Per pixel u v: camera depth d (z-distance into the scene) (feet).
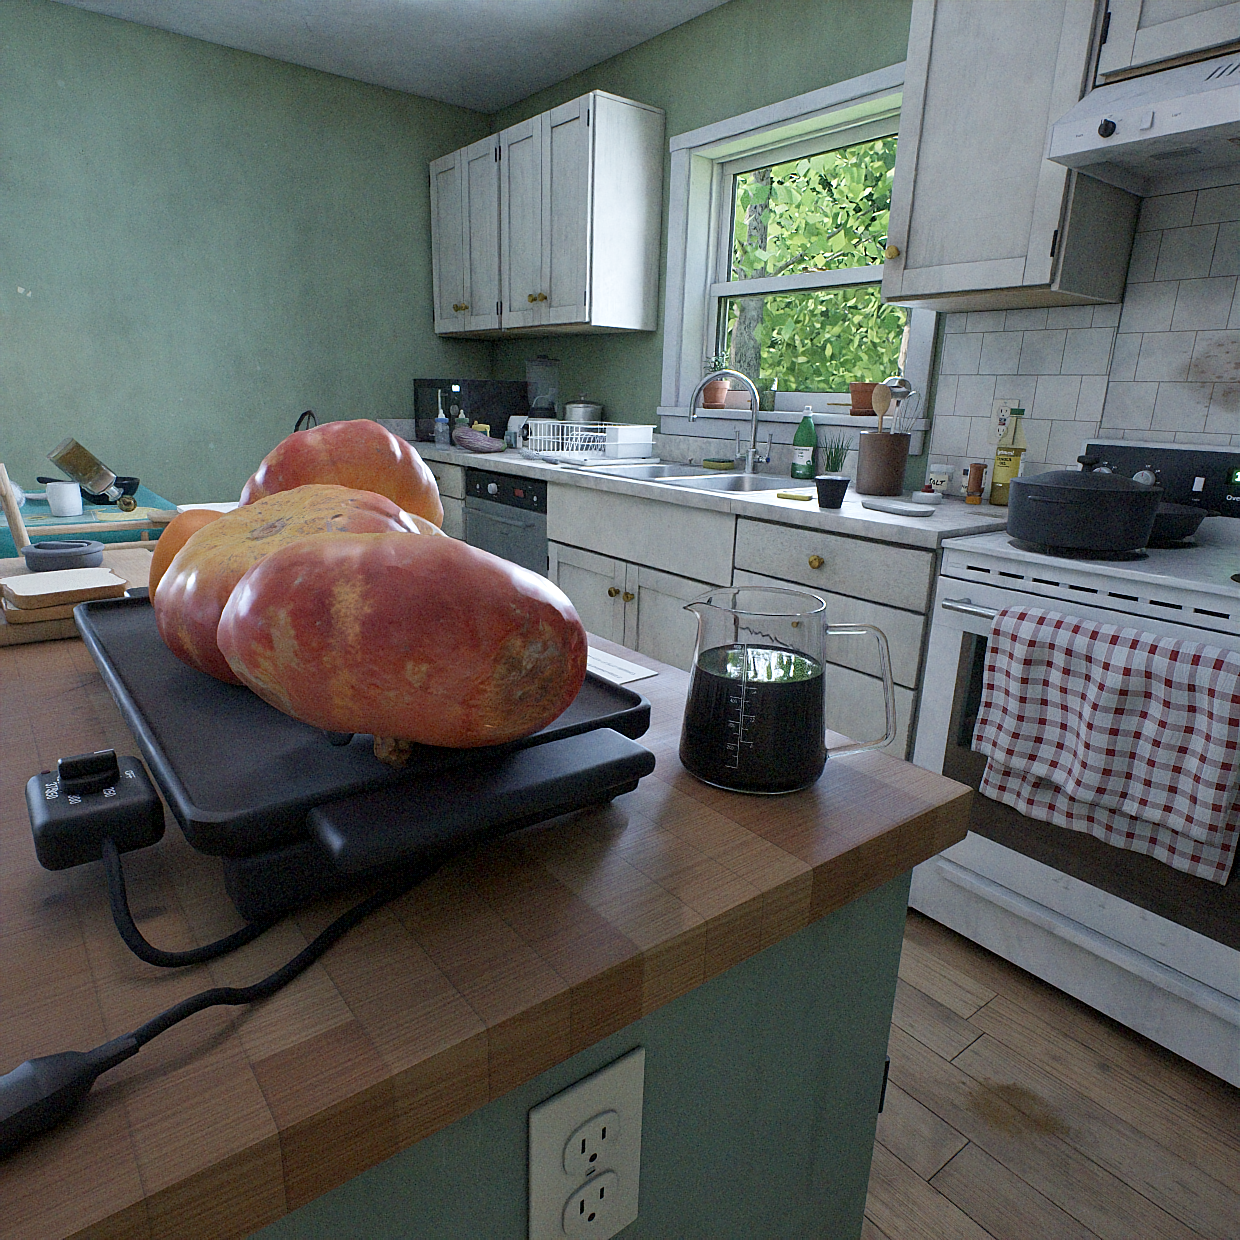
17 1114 0.896
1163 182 5.994
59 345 10.117
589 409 11.069
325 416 12.242
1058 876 5.241
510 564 1.329
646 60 9.929
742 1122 1.682
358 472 2.272
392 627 1.165
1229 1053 4.637
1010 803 5.338
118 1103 0.972
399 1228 1.177
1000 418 7.157
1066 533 4.965
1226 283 5.797
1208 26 4.824
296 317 11.683
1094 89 5.365
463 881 1.428
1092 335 6.508
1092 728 4.622
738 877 1.465
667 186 9.957
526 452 10.139
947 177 6.184
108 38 9.731
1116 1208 4.110
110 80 9.831
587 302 9.789
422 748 1.543
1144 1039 5.213
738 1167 1.714
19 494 8.525
